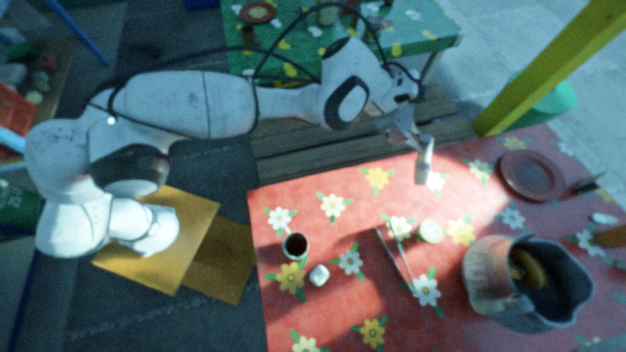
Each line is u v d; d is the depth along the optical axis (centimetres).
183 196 93.4
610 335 66.2
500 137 97.2
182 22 262.4
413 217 82.5
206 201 92.3
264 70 118.9
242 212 161.0
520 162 91.2
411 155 94.0
